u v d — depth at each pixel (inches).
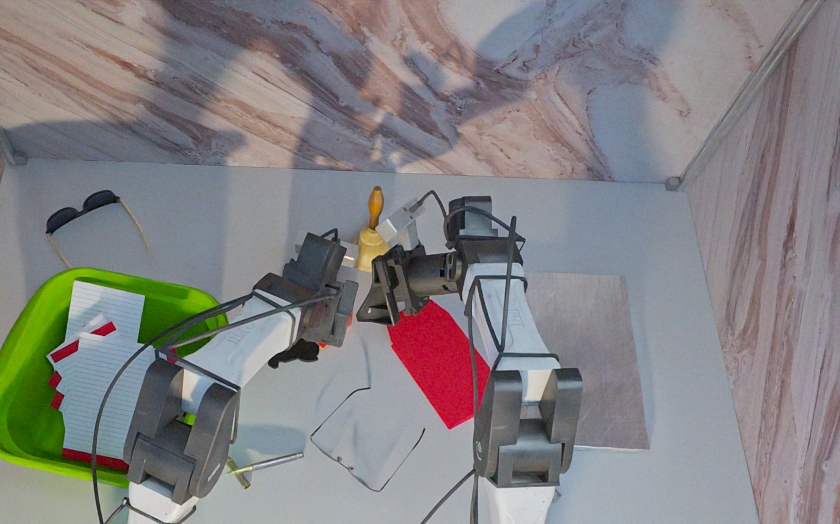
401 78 42.38
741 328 42.17
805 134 37.15
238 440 41.19
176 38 40.44
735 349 42.70
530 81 42.22
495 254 31.76
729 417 42.28
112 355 38.86
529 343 27.79
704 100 43.00
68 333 40.13
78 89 44.07
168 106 45.04
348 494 39.94
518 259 31.37
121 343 38.75
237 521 39.20
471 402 41.75
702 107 43.49
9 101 45.16
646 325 44.84
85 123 46.63
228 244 46.95
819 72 36.26
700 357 43.94
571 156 47.67
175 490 26.82
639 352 44.02
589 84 42.25
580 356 43.12
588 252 47.12
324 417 41.87
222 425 25.88
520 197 48.96
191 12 38.89
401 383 42.88
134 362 38.81
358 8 38.29
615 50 40.05
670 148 46.67
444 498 30.47
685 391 42.95
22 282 45.47
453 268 33.15
